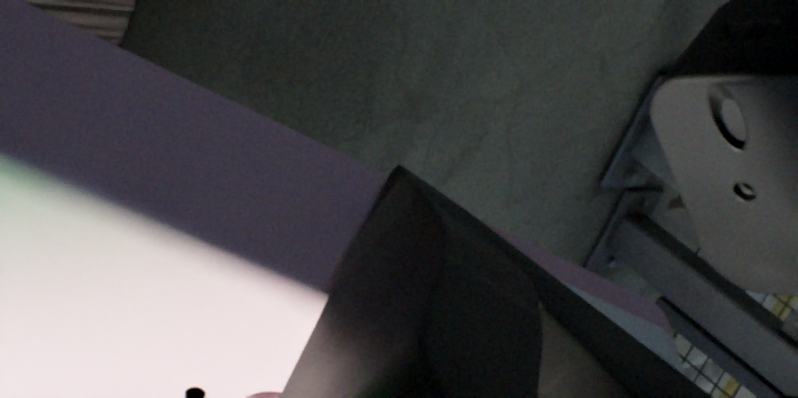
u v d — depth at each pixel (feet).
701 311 6.457
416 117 5.245
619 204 6.662
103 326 0.419
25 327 0.418
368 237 0.404
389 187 0.455
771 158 0.758
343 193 0.467
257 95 4.608
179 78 0.466
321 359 0.312
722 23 0.788
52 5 1.139
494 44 5.303
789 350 6.170
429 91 5.206
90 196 0.396
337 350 0.302
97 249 0.403
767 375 6.244
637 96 6.223
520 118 5.709
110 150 0.414
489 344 0.259
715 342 6.484
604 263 6.886
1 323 0.416
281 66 4.604
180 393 0.435
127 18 1.198
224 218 0.419
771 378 6.231
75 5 1.154
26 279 0.408
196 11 4.221
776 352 6.212
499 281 0.290
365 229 0.425
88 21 1.173
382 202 0.440
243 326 0.421
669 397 0.369
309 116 4.840
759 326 6.264
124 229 0.400
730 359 6.428
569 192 6.316
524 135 5.802
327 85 4.809
